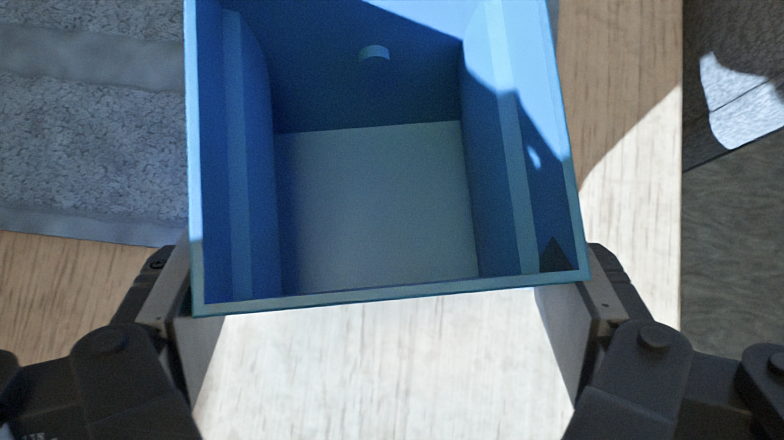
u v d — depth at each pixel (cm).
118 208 22.2
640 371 9.4
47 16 23.7
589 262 11.7
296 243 21.8
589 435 7.7
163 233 22.1
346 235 21.9
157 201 22.3
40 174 22.4
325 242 21.9
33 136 22.7
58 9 23.8
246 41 15.8
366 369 21.8
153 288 11.4
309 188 22.3
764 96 23.5
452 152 22.8
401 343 22.0
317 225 22.0
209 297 11.7
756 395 9.2
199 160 11.8
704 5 26.3
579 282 11.6
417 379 21.8
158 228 22.1
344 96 20.4
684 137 28.6
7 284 21.9
